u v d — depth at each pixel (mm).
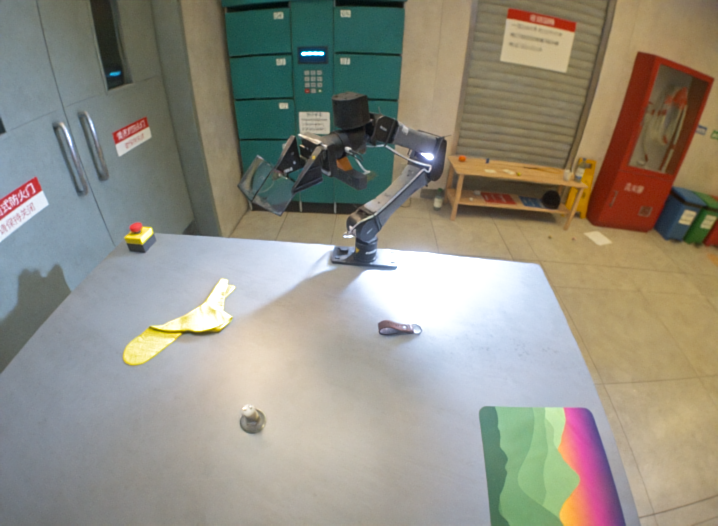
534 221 2790
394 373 649
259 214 2813
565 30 2025
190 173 2019
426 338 720
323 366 663
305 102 2218
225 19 1872
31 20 765
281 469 497
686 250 2497
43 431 499
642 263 2312
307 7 1813
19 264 915
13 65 755
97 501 420
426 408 586
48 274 1052
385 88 2103
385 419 571
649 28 1804
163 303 797
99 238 1331
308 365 664
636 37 1880
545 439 519
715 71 1823
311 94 2179
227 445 525
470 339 715
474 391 610
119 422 539
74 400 563
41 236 1007
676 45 1814
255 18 1865
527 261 2312
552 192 2670
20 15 715
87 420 533
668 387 1395
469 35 2169
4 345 851
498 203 2679
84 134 1157
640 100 2016
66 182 1102
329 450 525
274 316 771
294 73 2093
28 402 542
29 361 624
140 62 1418
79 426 521
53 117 981
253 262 932
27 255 949
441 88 2441
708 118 2096
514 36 2135
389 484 478
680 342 1632
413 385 626
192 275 885
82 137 1149
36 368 611
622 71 2079
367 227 840
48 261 1049
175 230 1994
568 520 402
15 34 723
